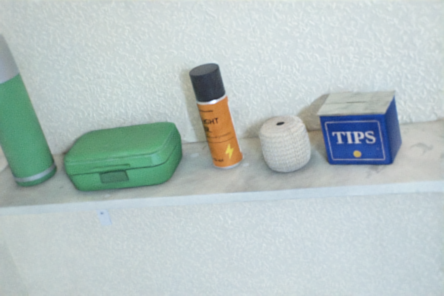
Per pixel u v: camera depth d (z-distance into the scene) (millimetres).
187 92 1329
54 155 1473
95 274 1614
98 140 1305
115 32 1312
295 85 1263
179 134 1304
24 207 1311
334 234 1387
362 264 1402
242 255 1474
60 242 1597
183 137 1378
